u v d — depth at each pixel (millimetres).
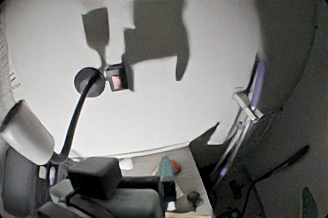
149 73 277
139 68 262
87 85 228
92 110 312
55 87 222
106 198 55
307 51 295
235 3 169
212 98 397
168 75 294
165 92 331
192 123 479
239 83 373
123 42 209
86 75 217
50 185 313
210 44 250
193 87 341
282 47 274
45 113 261
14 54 97
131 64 249
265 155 891
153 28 202
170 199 87
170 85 318
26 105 53
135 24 188
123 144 479
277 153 732
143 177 90
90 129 366
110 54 219
